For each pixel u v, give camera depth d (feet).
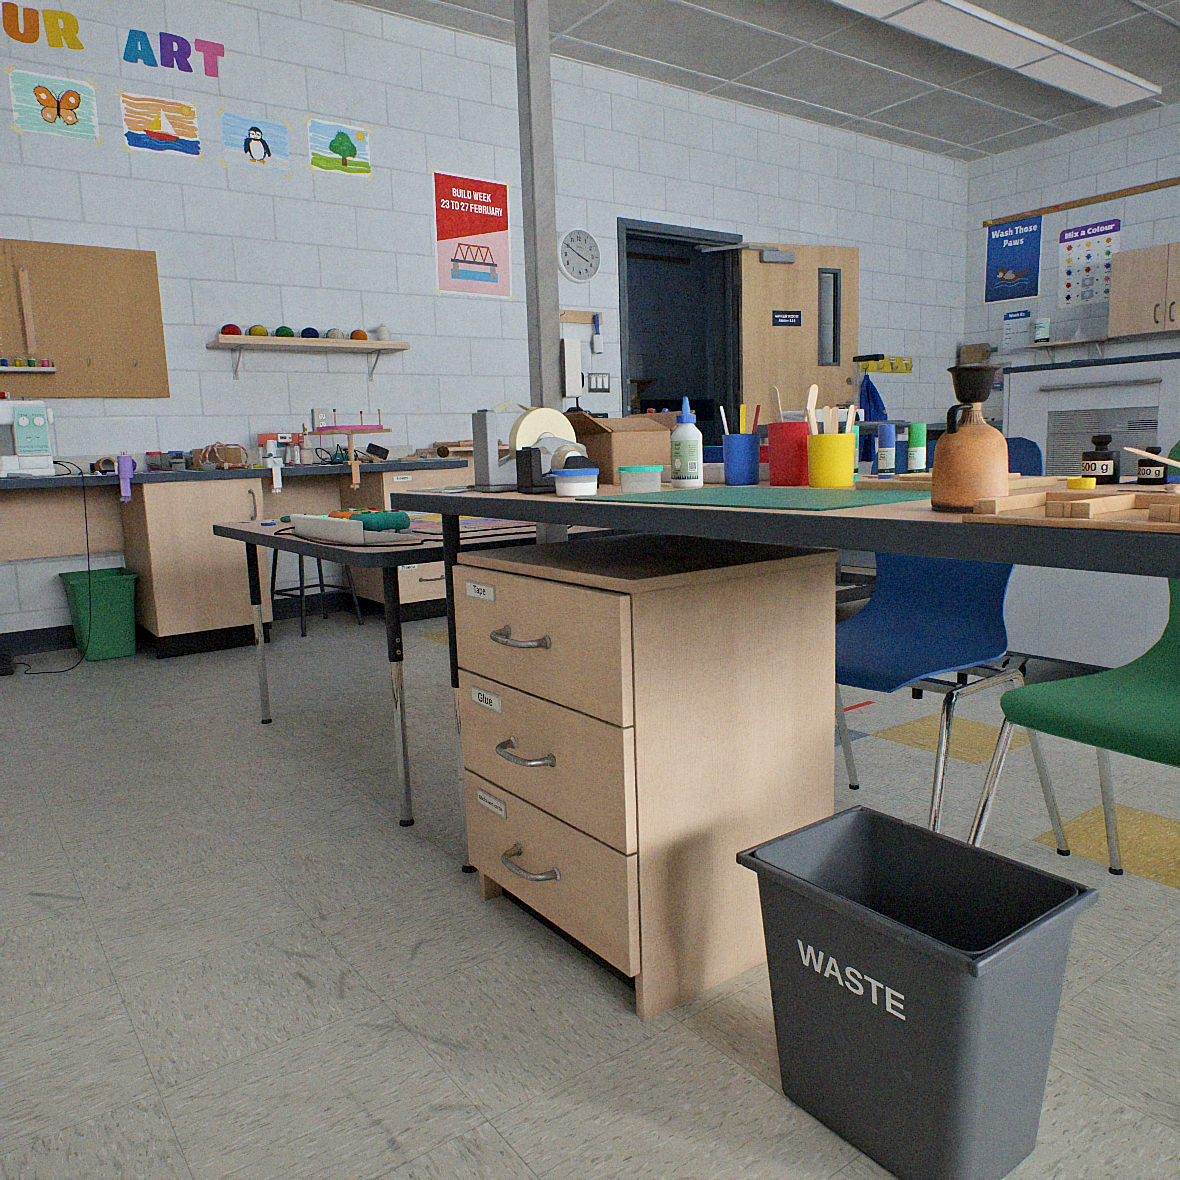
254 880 5.720
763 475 5.240
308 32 14.076
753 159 19.687
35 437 11.370
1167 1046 3.902
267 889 5.596
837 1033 3.358
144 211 13.021
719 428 20.639
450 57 15.457
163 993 4.543
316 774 7.573
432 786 7.214
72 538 12.710
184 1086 3.864
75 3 12.288
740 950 4.528
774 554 4.549
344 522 6.396
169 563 11.867
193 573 12.051
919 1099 3.097
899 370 23.222
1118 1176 3.233
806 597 4.547
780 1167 3.328
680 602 4.061
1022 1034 3.108
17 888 5.719
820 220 21.079
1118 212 21.322
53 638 12.892
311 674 11.009
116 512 12.998
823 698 4.703
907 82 18.408
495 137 16.092
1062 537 2.234
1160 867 5.483
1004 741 4.529
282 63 13.901
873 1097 3.270
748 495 3.788
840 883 3.907
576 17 15.123
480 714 4.997
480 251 16.139
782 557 4.424
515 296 16.646
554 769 4.444
